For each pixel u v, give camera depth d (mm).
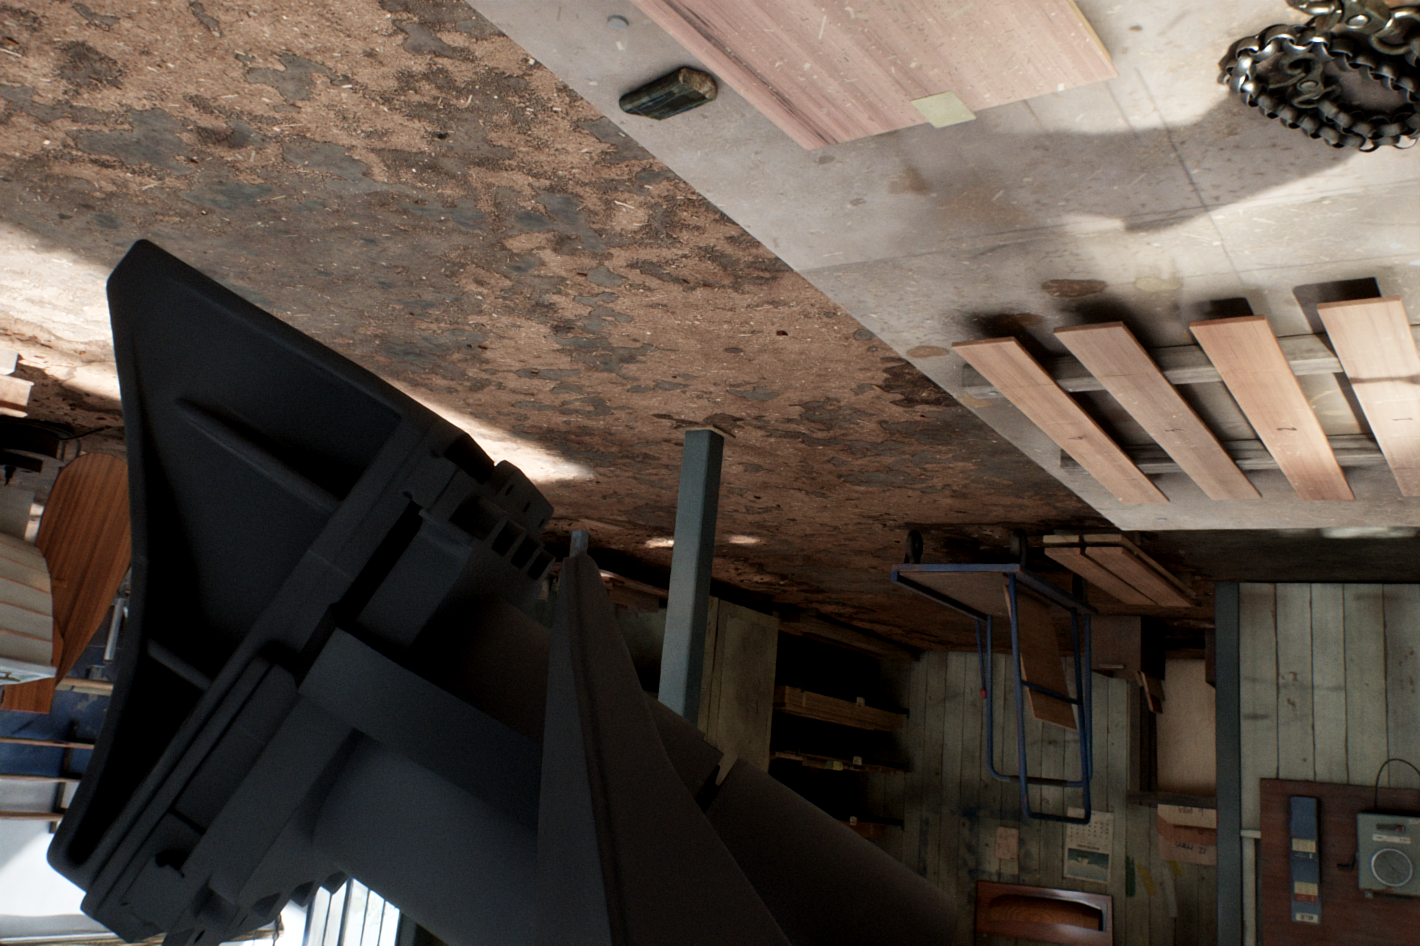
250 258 3255
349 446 259
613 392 4074
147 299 269
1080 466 1266
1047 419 1110
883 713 9359
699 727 7104
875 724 9296
